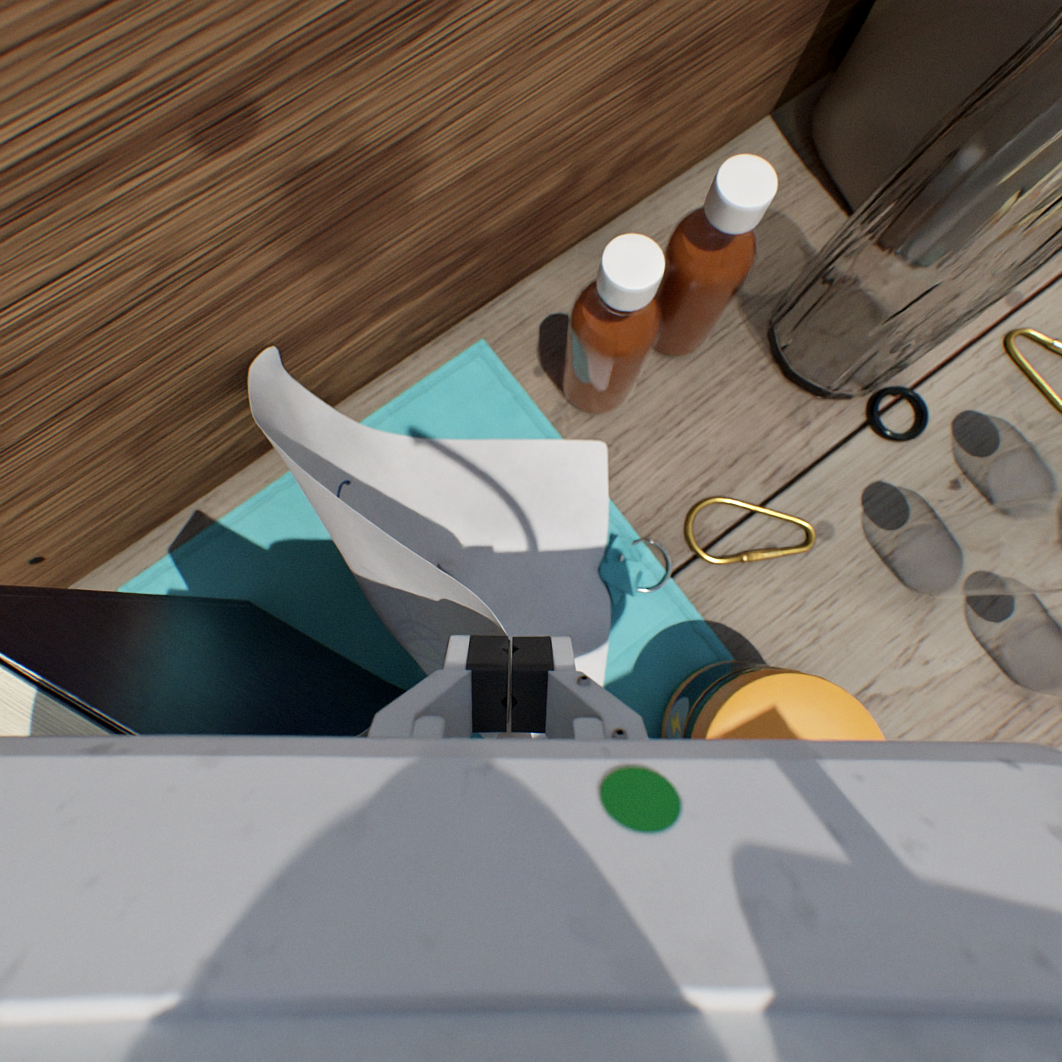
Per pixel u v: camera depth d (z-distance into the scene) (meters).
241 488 0.319
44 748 0.085
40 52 0.126
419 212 0.237
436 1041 0.054
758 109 0.345
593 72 0.232
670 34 0.243
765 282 0.341
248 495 0.318
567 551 0.294
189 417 0.254
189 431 0.262
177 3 0.133
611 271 0.215
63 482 0.238
